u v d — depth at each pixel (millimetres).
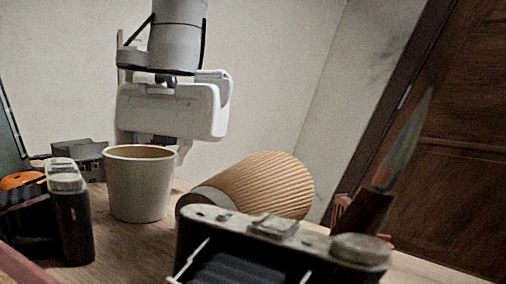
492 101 1189
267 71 1336
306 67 1472
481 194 1315
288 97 1520
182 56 388
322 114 1637
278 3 1169
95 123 1010
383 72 1388
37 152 952
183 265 232
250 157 315
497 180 1263
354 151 1599
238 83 1277
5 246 203
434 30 1213
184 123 422
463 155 1309
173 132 441
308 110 1680
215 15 1044
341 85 1523
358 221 217
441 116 1309
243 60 1224
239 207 272
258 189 280
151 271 288
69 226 259
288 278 180
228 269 181
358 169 1606
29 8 746
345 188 1691
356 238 166
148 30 942
